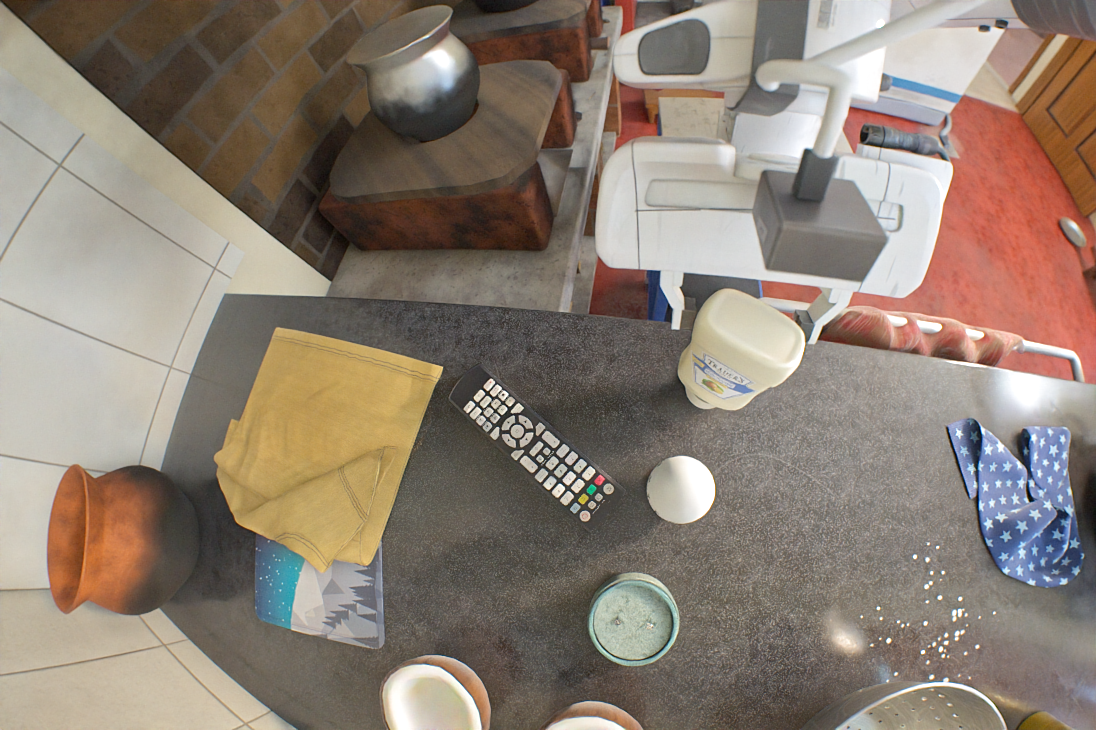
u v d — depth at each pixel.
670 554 0.290
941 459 0.257
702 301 0.934
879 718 0.187
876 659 0.212
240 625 0.329
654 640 0.249
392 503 0.351
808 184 0.104
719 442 0.315
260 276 0.630
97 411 0.344
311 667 0.300
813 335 0.203
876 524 0.256
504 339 0.394
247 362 0.471
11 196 0.197
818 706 0.211
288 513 0.347
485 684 0.274
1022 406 0.245
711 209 0.173
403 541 0.337
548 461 0.321
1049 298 0.930
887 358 0.303
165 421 0.455
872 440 0.282
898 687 0.153
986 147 1.247
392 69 0.473
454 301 0.719
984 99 1.367
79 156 0.266
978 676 0.172
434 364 0.400
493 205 0.596
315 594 0.329
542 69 0.639
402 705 0.240
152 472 0.346
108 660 0.215
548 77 0.622
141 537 0.282
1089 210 0.919
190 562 0.347
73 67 0.218
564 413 0.353
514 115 0.589
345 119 0.744
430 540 0.333
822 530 0.267
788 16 0.089
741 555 0.277
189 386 0.489
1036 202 1.076
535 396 0.365
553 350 0.378
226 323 0.517
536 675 0.271
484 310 0.412
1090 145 0.826
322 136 0.694
